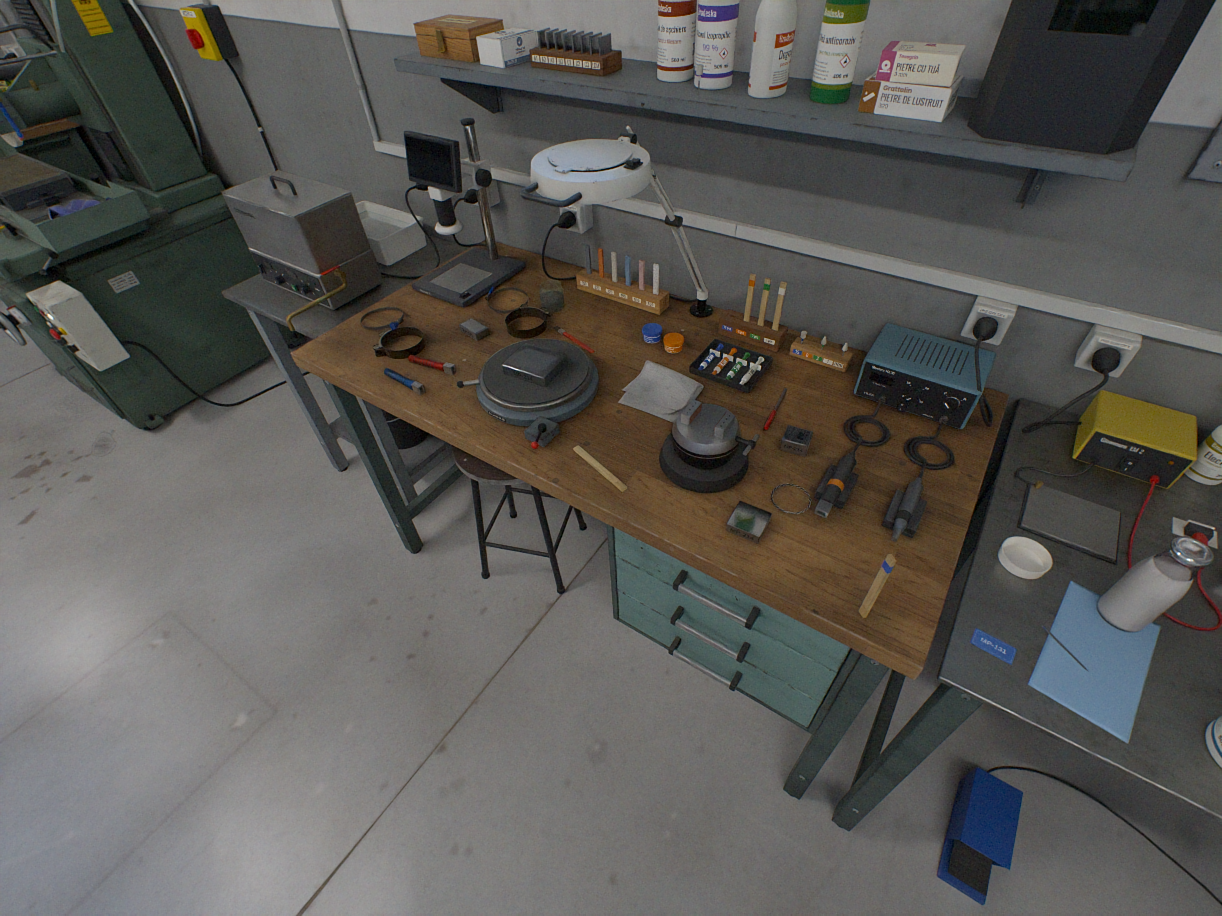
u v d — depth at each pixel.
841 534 1.005
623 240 1.580
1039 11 0.742
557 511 2.163
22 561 2.093
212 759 1.598
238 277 2.613
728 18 1.001
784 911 1.323
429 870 1.402
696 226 1.411
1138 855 1.371
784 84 1.024
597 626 1.832
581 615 1.861
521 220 1.745
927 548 0.979
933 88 0.886
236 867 1.421
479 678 1.729
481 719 1.646
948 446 1.142
